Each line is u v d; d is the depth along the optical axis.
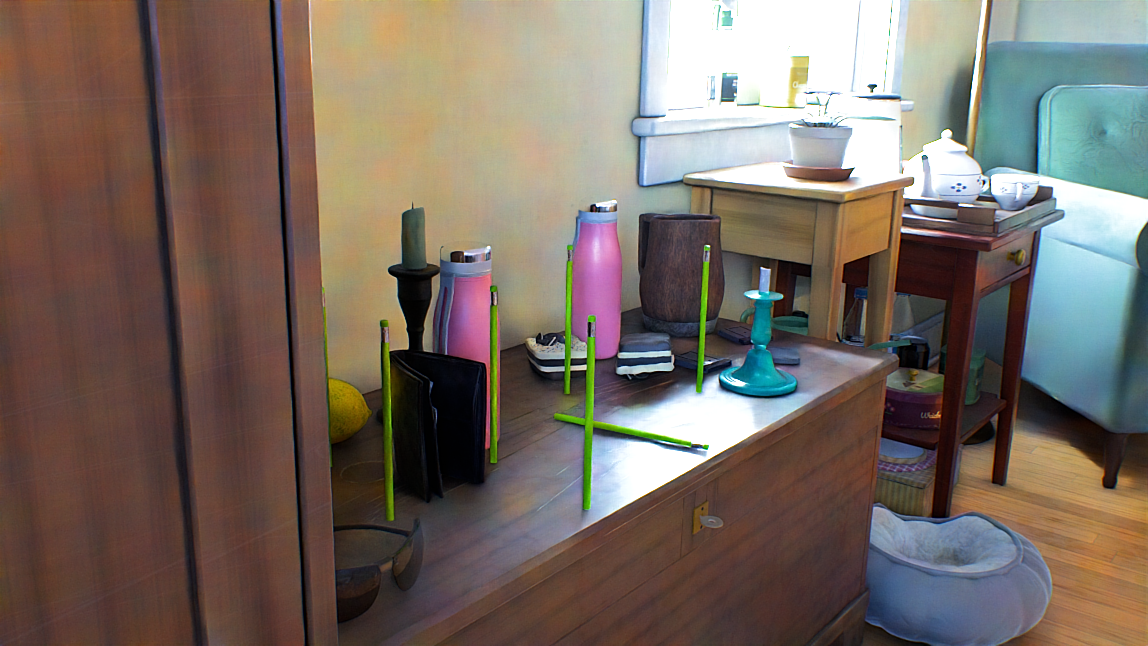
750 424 1.191
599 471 1.051
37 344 0.382
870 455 1.491
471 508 0.962
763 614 1.292
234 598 0.467
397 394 0.979
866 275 1.911
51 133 0.372
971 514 1.786
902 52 2.464
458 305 1.047
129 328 0.410
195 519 0.444
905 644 1.607
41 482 0.393
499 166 1.452
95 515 0.413
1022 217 1.853
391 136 1.286
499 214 1.470
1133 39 2.980
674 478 1.039
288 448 0.476
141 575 0.434
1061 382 2.304
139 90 0.395
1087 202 2.208
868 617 1.622
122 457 0.417
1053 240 2.331
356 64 1.224
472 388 0.983
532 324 1.574
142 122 0.398
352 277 1.278
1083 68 2.661
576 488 1.010
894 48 2.427
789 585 1.341
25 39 0.360
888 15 2.413
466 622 0.809
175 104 0.401
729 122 1.832
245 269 0.440
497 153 1.444
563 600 0.932
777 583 1.309
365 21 1.223
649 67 1.663
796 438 1.274
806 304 2.338
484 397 0.994
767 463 1.220
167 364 0.426
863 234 1.656
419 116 1.317
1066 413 2.655
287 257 0.459
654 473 1.049
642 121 1.661
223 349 0.439
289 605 0.493
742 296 2.090
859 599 1.546
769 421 1.202
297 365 0.472
